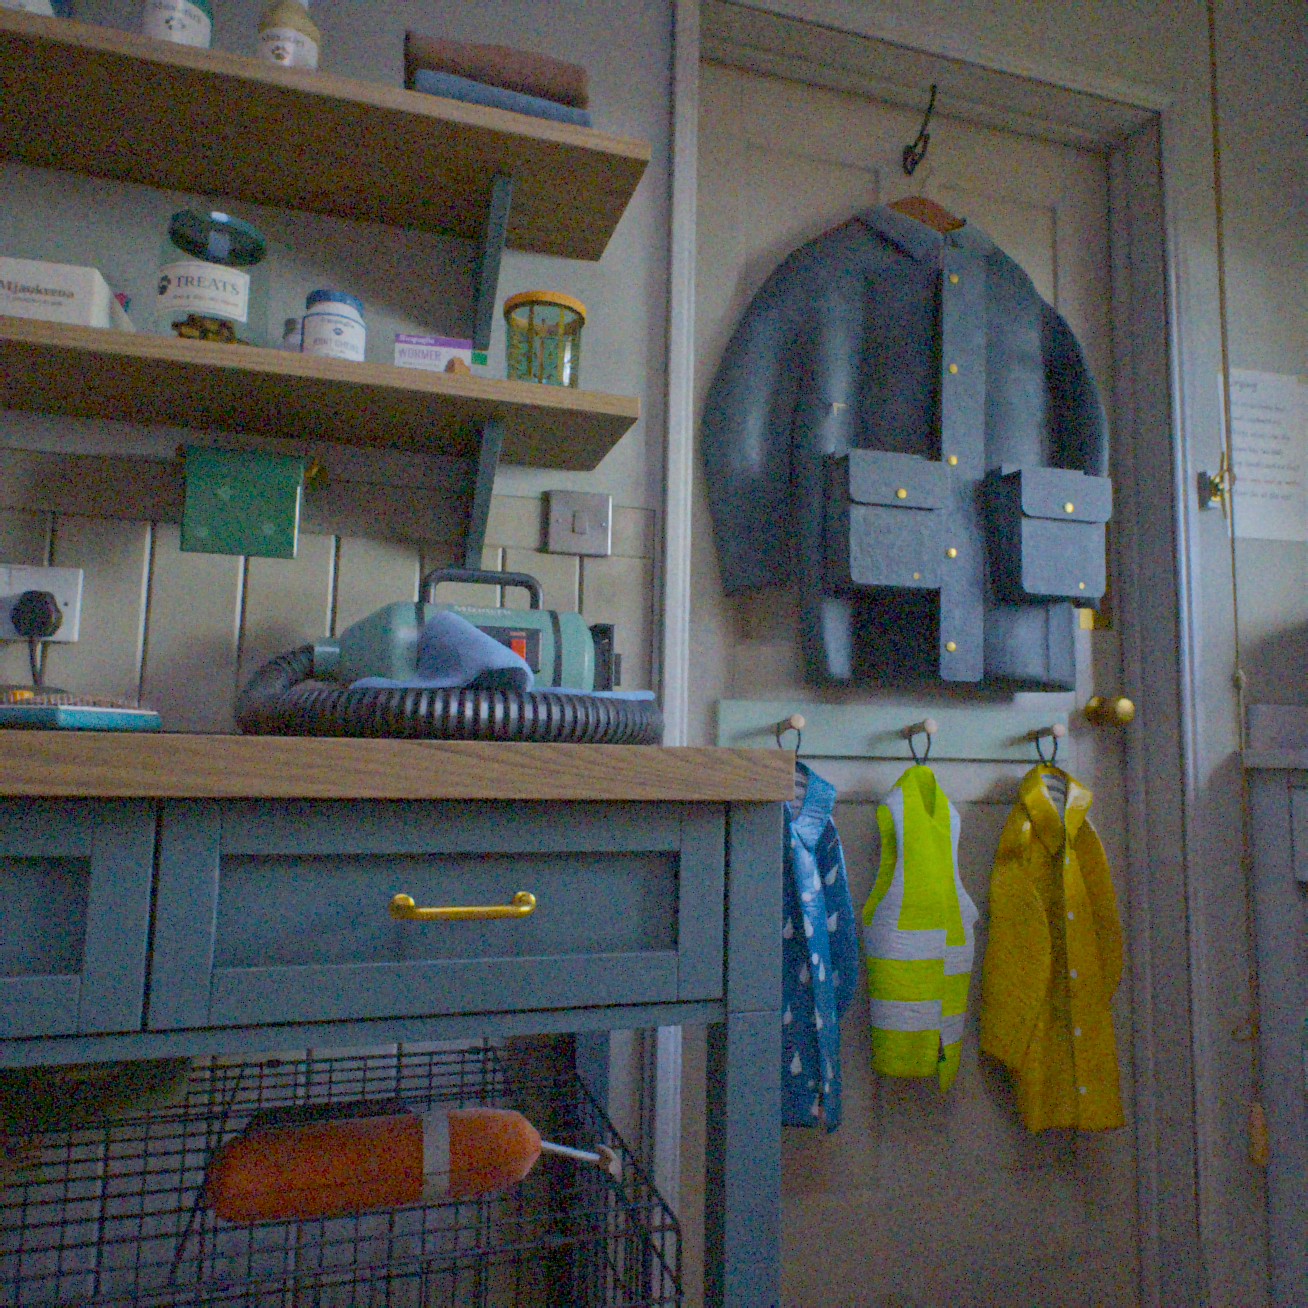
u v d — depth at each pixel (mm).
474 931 699
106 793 611
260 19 1142
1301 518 1699
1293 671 1663
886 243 1537
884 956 1421
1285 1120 1515
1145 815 1626
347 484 1237
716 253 1531
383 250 1278
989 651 1481
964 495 1452
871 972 1435
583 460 1281
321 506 1225
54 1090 908
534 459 1282
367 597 1231
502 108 1101
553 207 1228
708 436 1461
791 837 1358
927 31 1541
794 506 1467
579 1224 1074
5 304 974
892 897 1431
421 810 686
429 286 1291
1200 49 1736
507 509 1294
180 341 979
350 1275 1152
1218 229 1630
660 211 1399
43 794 601
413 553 1253
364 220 1268
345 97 1031
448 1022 682
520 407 1088
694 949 734
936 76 1601
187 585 1171
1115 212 1751
